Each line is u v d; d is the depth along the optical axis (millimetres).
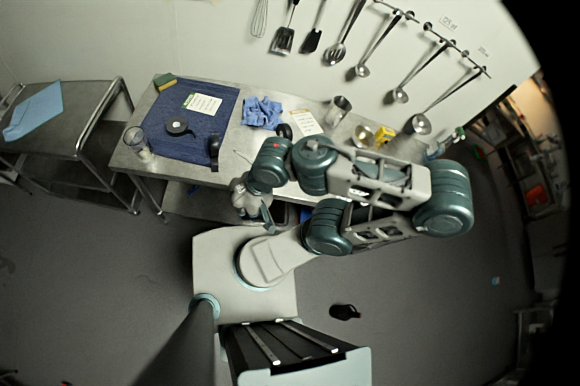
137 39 727
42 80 905
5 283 1210
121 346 1231
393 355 1362
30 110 805
